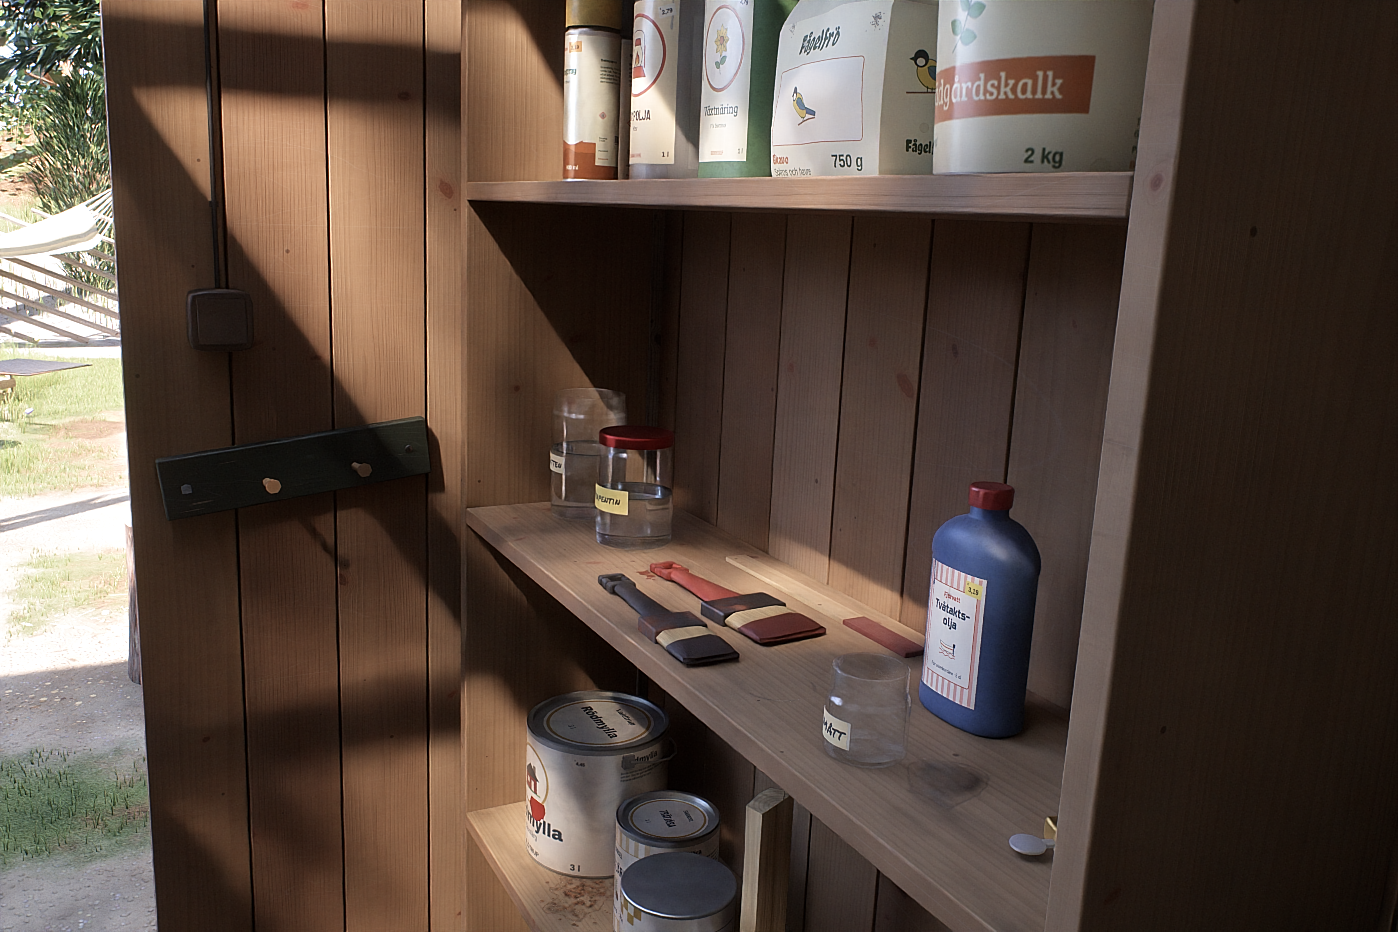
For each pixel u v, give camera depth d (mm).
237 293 1260
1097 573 523
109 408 6854
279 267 1308
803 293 1173
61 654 3202
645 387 1475
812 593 1116
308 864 1471
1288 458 546
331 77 1293
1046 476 892
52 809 2394
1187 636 539
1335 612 590
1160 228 481
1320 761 612
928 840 686
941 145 687
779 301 1215
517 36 1309
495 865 1377
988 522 819
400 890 1538
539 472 1431
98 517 4560
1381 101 525
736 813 1367
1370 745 631
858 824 703
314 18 1272
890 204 639
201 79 1234
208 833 1404
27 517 4516
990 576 803
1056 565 889
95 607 3574
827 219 1128
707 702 869
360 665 1449
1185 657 541
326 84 1297
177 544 1319
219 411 1311
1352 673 609
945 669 844
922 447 1022
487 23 1291
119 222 1226
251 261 1293
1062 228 862
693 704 889
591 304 1418
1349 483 573
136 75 1205
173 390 1284
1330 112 510
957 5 659
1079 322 853
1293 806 609
